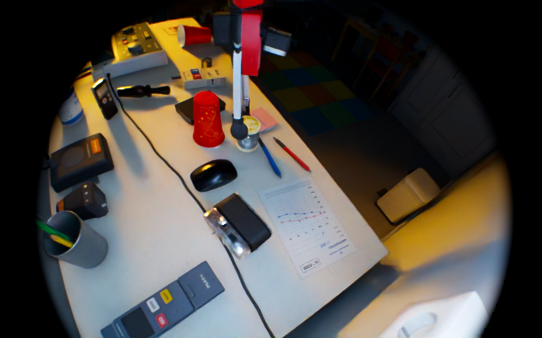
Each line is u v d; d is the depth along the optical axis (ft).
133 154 1.473
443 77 4.869
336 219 1.564
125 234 1.220
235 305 1.177
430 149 6.271
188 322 1.089
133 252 1.186
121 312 1.035
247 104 1.534
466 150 5.209
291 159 1.743
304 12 6.776
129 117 1.597
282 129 1.881
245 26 0.995
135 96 1.679
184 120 1.709
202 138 1.557
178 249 1.249
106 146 1.382
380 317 1.092
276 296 1.243
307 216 1.526
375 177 5.284
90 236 0.974
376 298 1.416
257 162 1.659
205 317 1.118
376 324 1.044
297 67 6.940
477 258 0.900
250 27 0.999
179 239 1.277
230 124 1.785
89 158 1.266
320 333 1.462
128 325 0.944
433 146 6.149
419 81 5.477
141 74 1.887
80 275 1.060
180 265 1.212
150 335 0.948
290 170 1.689
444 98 5.107
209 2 6.628
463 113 4.863
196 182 1.403
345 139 5.702
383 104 6.902
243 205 1.222
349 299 1.838
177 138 1.612
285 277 1.303
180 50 2.185
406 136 6.451
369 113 6.530
